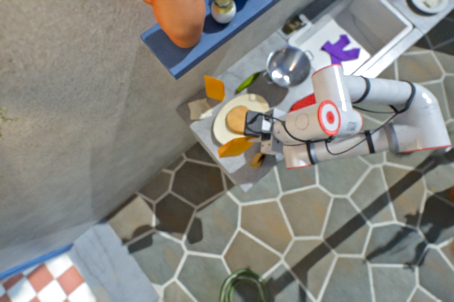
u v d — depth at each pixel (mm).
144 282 1765
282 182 1912
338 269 1794
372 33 1370
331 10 1208
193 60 558
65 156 771
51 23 405
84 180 1029
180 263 1797
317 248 1820
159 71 753
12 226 907
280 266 1795
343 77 491
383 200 1891
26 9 363
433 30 2179
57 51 455
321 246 1823
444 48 2144
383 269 1795
